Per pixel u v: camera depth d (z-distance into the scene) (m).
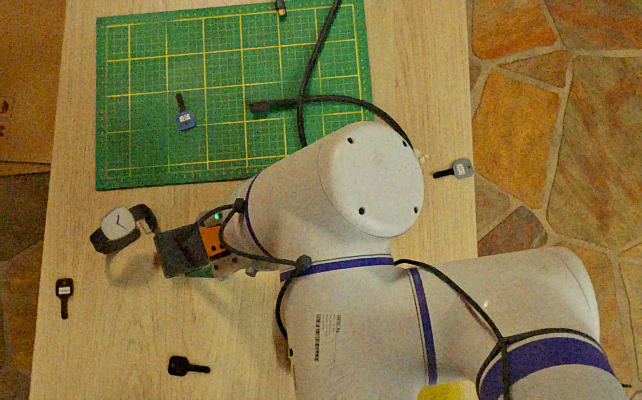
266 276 0.876
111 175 0.914
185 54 0.947
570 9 1.776
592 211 1.658
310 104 0.921
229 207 0.646
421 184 0.594
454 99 0.914
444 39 0.934
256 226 0.641
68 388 0.859
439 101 0.915
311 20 0.948
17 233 1.726
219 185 0.906
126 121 0.930
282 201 0.603
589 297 0.562
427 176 0.893
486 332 0.549
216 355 0.858
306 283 0.581
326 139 0.579
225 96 0.930
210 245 0.697
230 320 0.867
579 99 1.722
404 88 0.922
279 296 0.599
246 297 0.872
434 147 0.901
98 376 0.860
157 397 0.851
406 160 0.591
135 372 0.859
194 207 0.902
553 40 1.760
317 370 0.568
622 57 1.740
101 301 0.881
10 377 1.648
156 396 0.851
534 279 0.570
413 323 0.564
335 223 0.564
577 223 1.654
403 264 0.870
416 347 0.563
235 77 0.935
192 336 0.865
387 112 0.916
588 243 1.644
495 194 1.680
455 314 0.563
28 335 1.668
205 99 0.931
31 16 1.839
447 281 0.572
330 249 0.578
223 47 0.946
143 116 0.930
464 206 0.882
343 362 0.561
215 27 0.954
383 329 0.564
